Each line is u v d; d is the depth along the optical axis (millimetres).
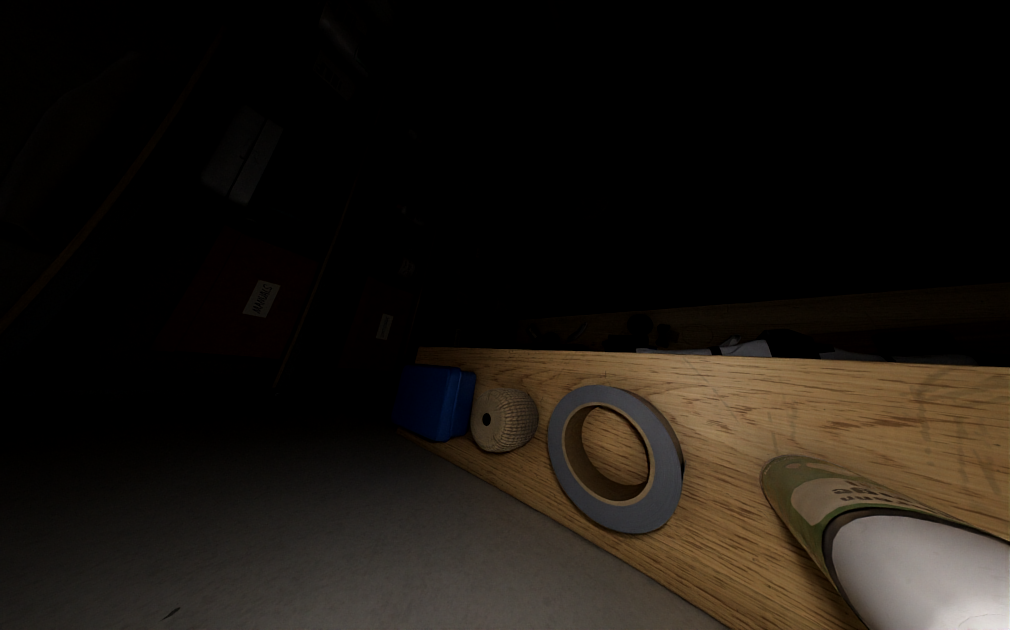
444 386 351
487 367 389
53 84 717
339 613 152
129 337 744
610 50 1438
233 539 201
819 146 1337
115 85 568
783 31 1278
